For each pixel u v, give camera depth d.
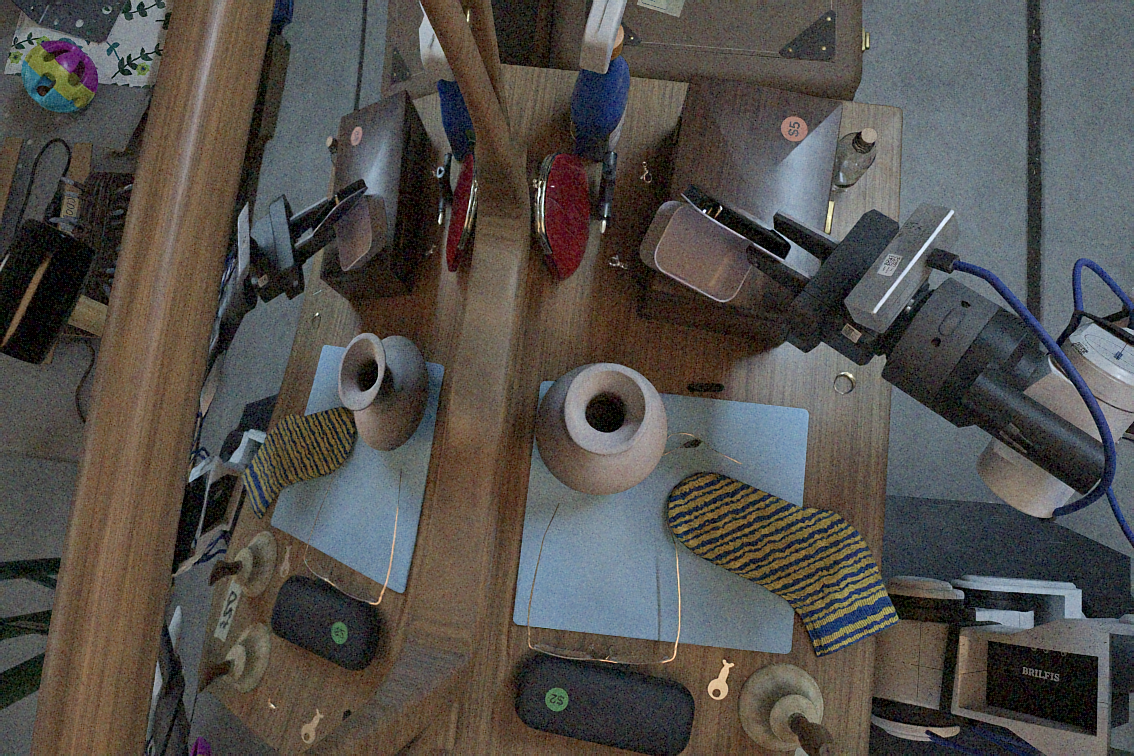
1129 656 1.282
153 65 1.030
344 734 0.434
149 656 0.245
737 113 0.781
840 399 0.851
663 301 0.784
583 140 0.845
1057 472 0.524
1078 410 0.539
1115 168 1.784
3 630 0.829
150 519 0.240
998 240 1.759
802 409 0.846
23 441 0.957
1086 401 0.480
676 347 0.860
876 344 0.616
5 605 1.647
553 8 1.167
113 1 1.040
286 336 0.330
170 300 0.243
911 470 1.684
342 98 0.360
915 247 0.543
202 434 0.276
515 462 0.843
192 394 0.257
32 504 1.679
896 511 1.505
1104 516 1.668
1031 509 0.575
